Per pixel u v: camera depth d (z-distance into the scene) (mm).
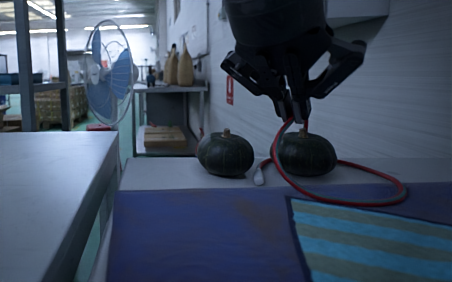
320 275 158
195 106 3100
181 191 275
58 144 418
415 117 501
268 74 256
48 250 163
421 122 490
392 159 360
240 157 300
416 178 297
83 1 16826
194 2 2995
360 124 636
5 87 853
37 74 1077
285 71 249
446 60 446
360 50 205
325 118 765
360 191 262
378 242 185
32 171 302
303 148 298
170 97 3682
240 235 200
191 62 2357
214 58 2104
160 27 8345
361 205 233
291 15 193
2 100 6248
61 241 174
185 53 2343
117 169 473
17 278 141
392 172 316
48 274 151
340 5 557
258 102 1248
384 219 213
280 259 174
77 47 21994
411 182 287
